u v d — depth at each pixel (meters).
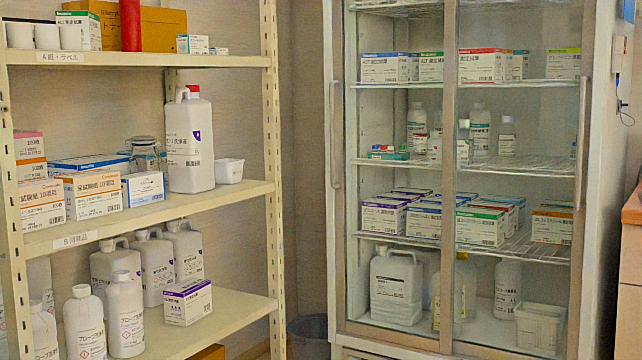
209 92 2.322
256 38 2.537
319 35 2.670
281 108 2.720
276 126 1.904
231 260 2.501
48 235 1.297
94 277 1.825
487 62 1.764
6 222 1.185
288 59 2.739
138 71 2.028
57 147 1.794
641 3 2.017
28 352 1.245
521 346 1.868
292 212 2.851
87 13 1.462
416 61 2.032
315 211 2.814
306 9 2.685
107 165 1.719
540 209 1.878
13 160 1.188
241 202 2.530
